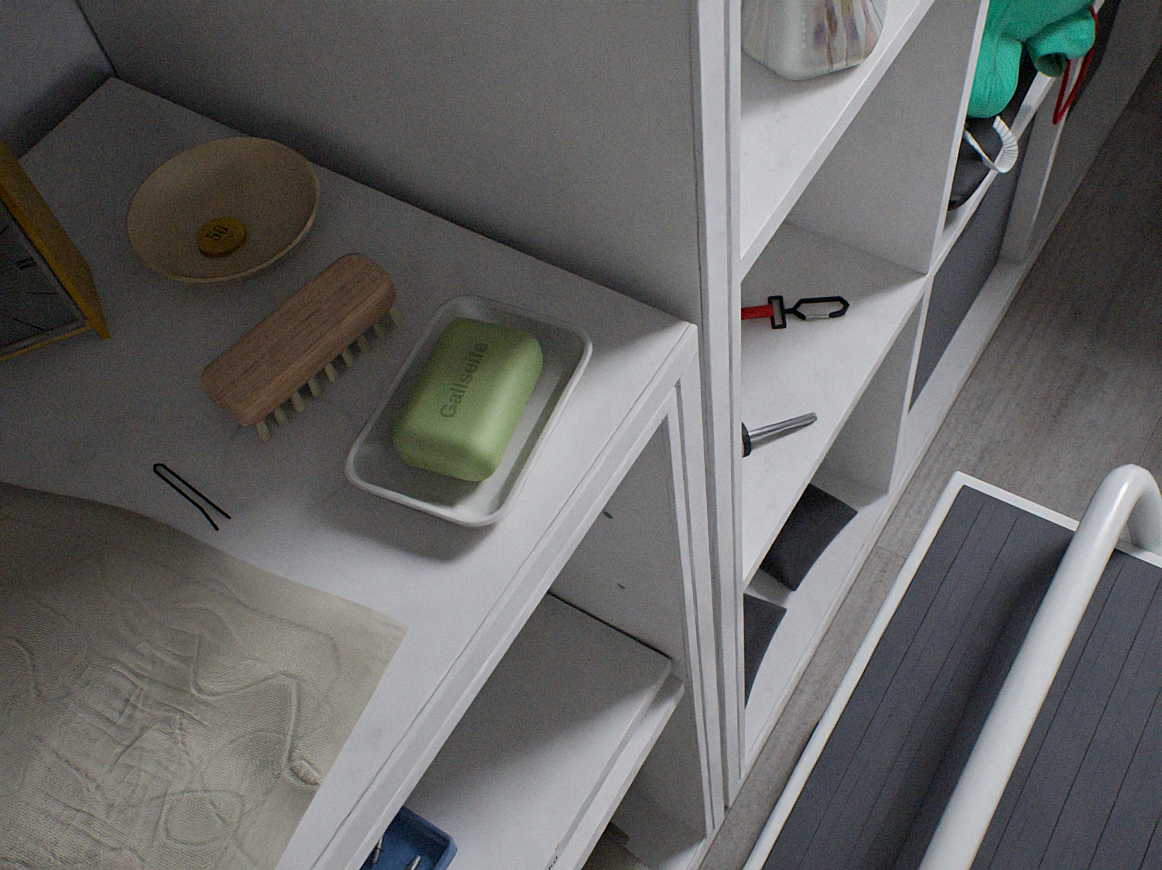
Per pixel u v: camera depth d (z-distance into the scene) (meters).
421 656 0.515
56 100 0.722
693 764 1.021
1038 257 1.539
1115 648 0.780
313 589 0.534
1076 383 1.439
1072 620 0.720
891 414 1.230
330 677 0.512
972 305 1.464
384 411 0.568
